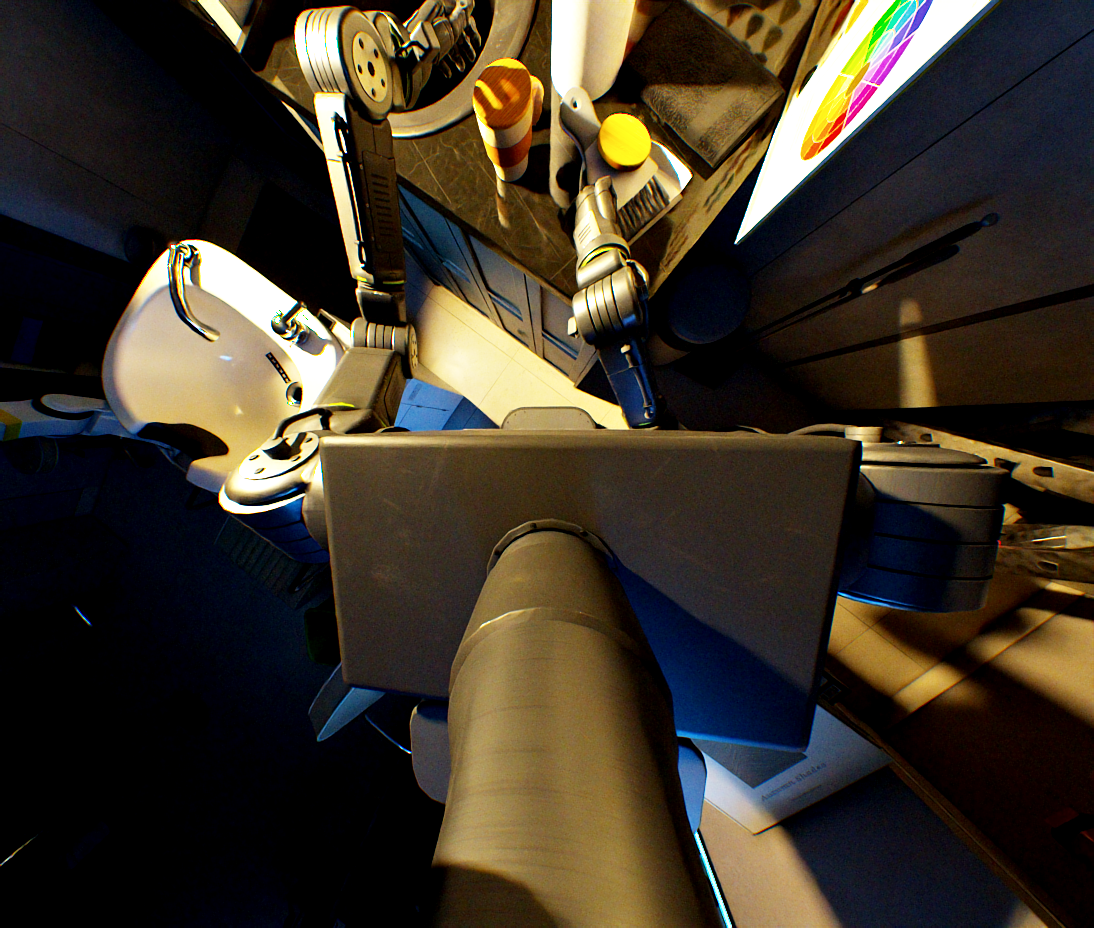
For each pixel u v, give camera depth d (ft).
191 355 2.256
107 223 4.235
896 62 0.822
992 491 0.413
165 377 2.150
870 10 0.982
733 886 1.699
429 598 0.478
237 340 2.414
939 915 1.177
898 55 0.821
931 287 2.087
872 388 3.196
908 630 4.309
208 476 1.882
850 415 3.915
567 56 1.326
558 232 1.611
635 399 1.252
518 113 1.240
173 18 2.146
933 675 4.279
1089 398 2.016
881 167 1.742
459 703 0.191
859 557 0.436
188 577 6.390
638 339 1.017
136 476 6.187
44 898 9.820
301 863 7.282
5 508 5.307
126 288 4.091
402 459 0.448
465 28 1.085
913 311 2.296
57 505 5.964
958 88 1.350
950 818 1.423
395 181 1.081
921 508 0.434
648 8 1.395
